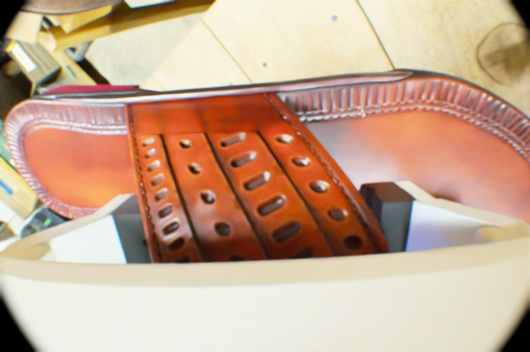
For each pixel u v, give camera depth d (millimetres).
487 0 195
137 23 565
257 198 63
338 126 91
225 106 82
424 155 94
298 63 310
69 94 93
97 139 101
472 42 227
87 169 111
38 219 1353
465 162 93
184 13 689
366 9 243
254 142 70
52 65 1367
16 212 1344
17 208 1354
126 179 113
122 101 89
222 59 340
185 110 83
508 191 97
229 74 353
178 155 72
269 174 65
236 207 62
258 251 59
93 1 287
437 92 80
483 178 96
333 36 274
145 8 570
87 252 60
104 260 64
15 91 1483
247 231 60
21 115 96
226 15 295
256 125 75
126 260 70
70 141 103
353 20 255
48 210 1409
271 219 61
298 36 286
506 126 82
